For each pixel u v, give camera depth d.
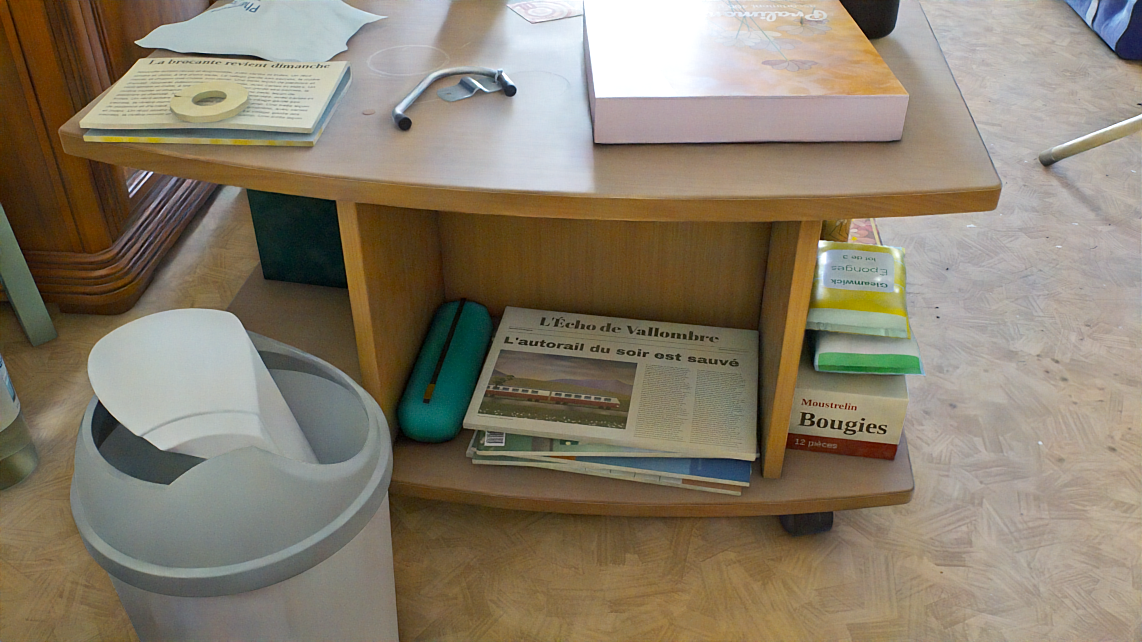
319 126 0.882
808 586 1.017
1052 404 1.243
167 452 0.883
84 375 1.291
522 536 1.072
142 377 0.686
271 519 0.699
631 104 0.840
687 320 1.207
